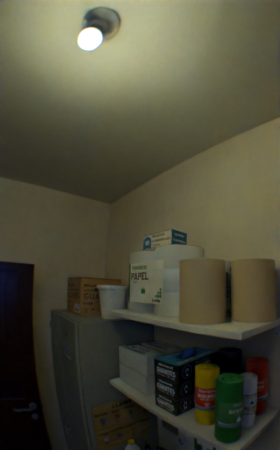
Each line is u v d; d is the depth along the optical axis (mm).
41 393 1143
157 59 523
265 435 670
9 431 809
